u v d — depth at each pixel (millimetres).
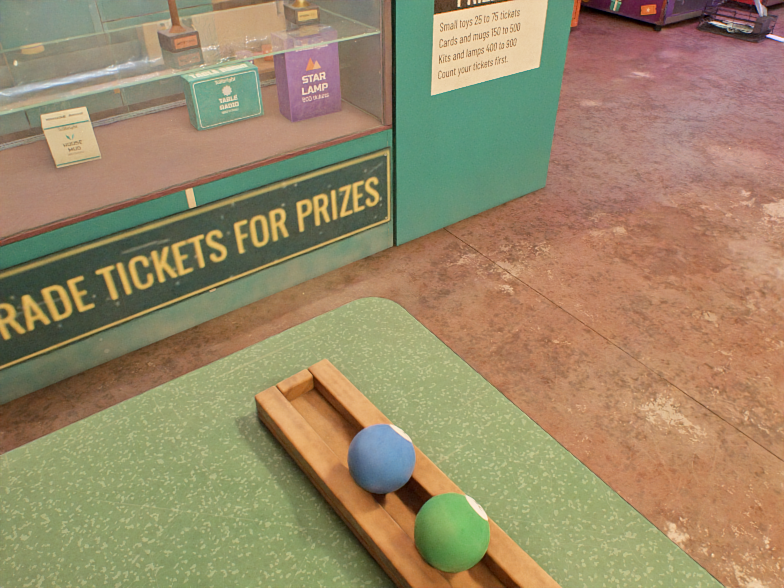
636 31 3980
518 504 369
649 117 2804
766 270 1844
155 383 1491
